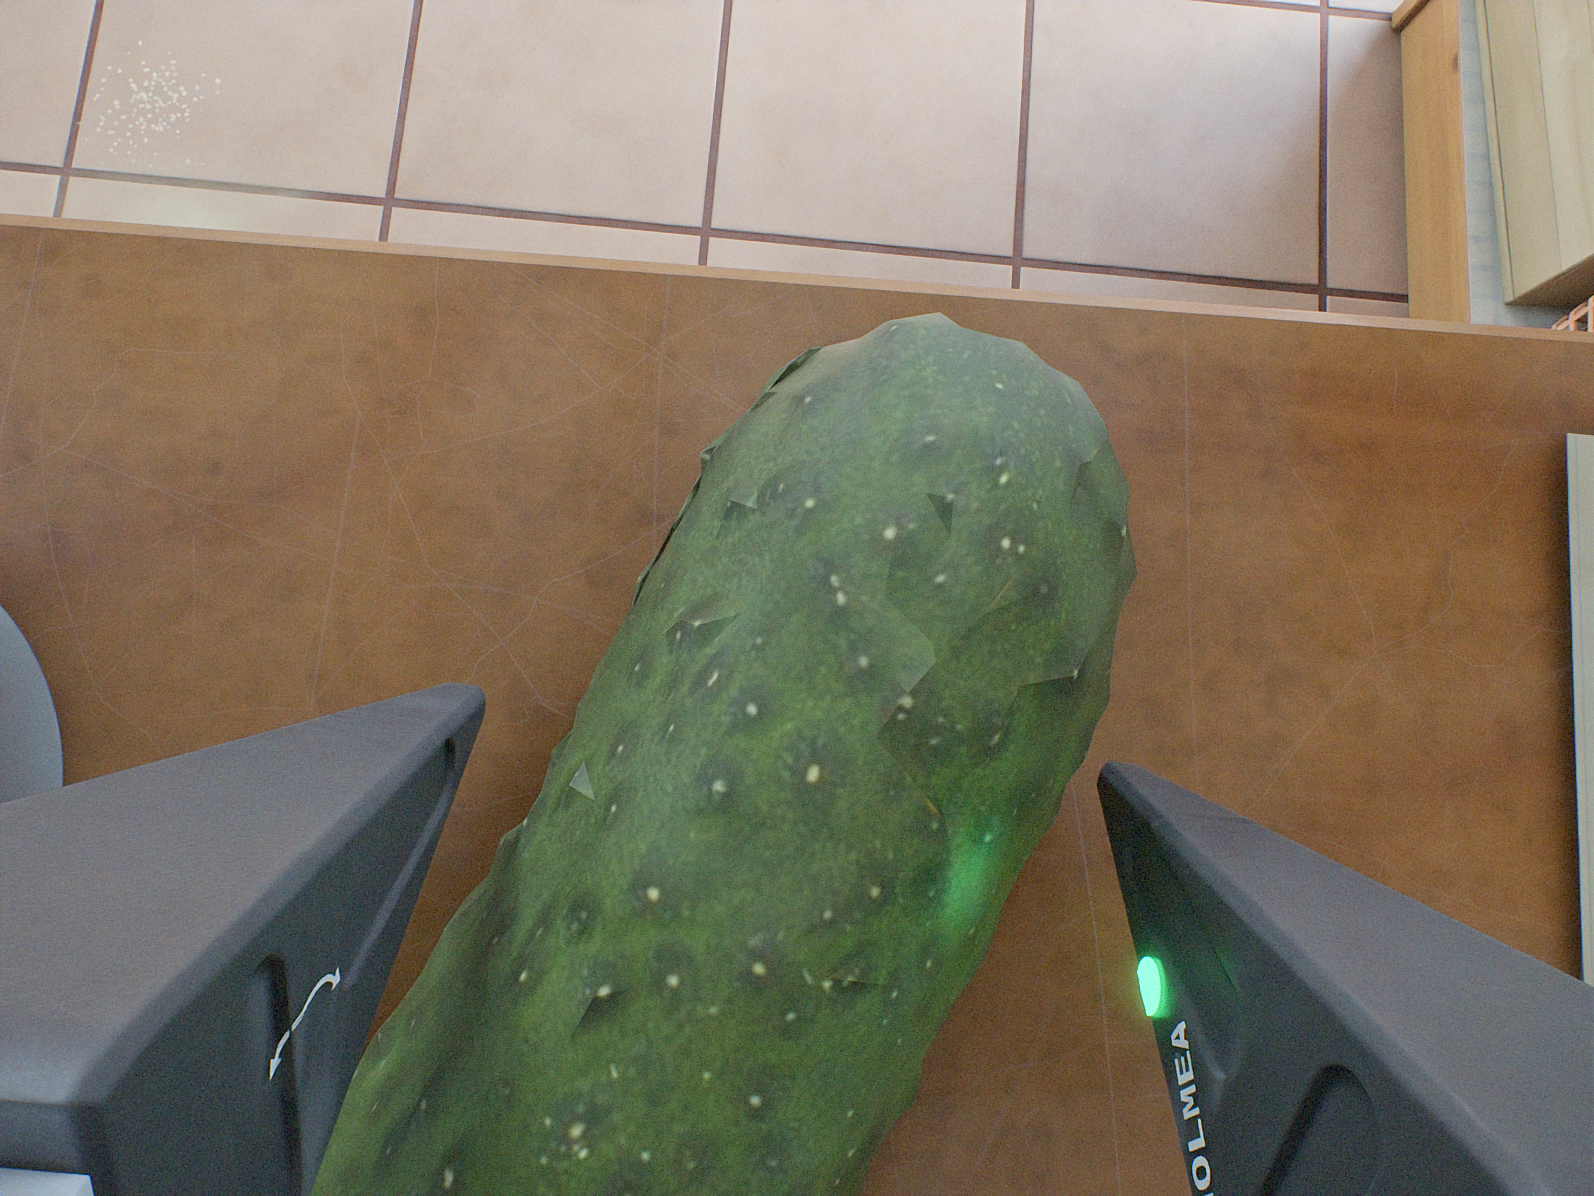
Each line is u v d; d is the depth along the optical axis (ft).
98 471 0.425
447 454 0.432
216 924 0.173
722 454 0.333
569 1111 0.254
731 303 0.447
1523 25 3.165
